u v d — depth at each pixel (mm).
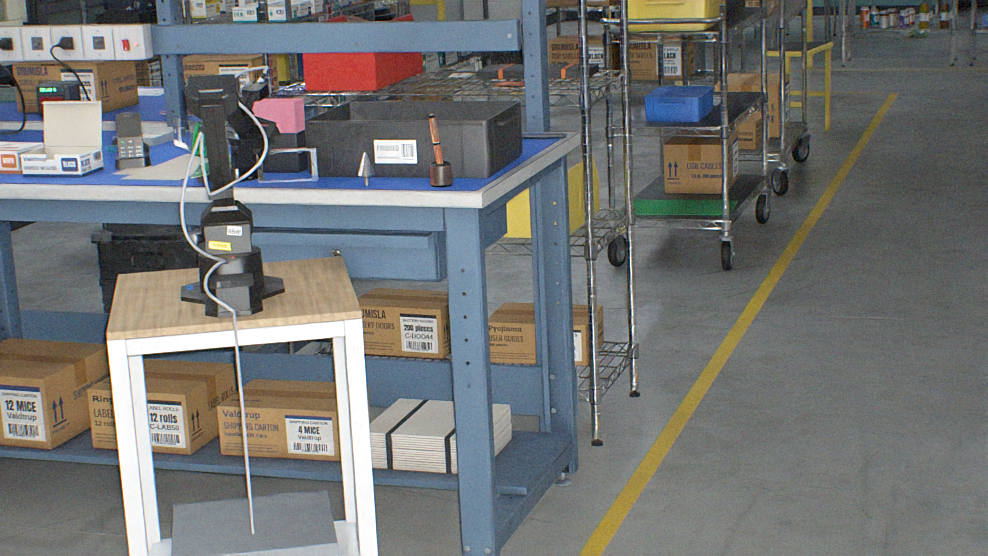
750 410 4916
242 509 3661
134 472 3271
